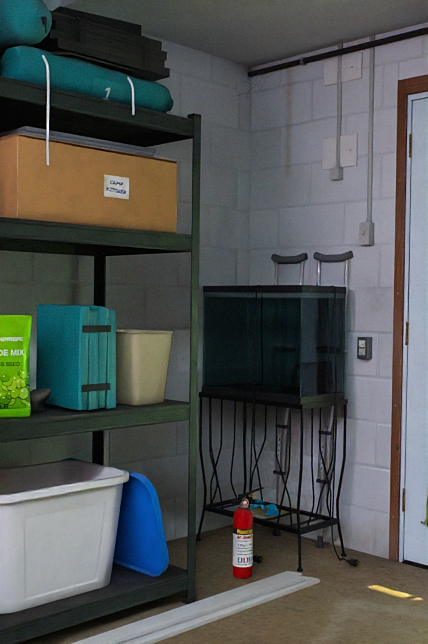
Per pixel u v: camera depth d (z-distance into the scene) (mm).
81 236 2791
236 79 4270
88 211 2838
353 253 3906
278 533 4130
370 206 3824
